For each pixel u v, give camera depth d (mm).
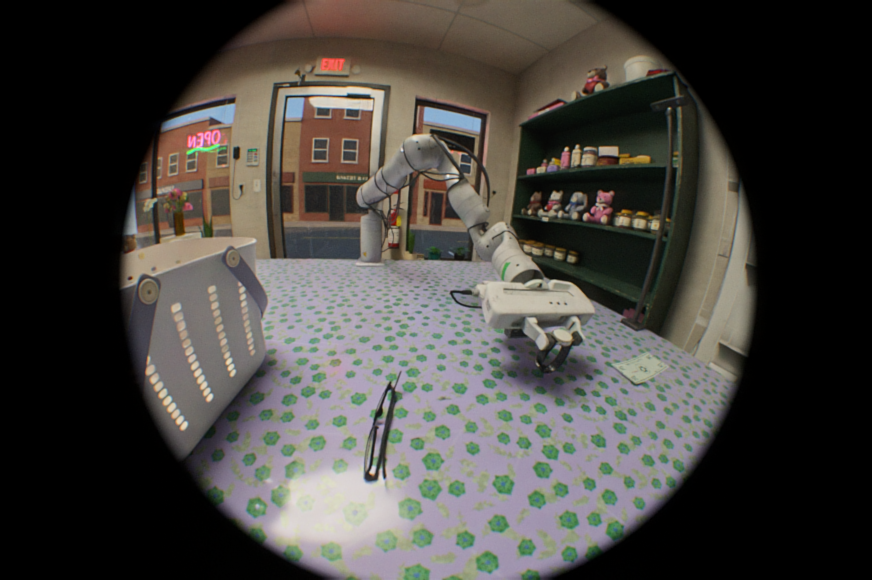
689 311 722
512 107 1987
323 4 860
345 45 1368
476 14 1071
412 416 257
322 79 1443
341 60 1390
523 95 1833
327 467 175
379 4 968
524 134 1544
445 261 1128
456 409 273
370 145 1781
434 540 121
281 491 135
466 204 493
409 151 502
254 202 1629
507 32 1231
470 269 1011
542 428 243
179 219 1258
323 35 1246
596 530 109
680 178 559
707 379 276
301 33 1144
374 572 87
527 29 1141
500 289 326
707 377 282
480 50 1544
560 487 164
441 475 185
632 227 939
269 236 1755
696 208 660
